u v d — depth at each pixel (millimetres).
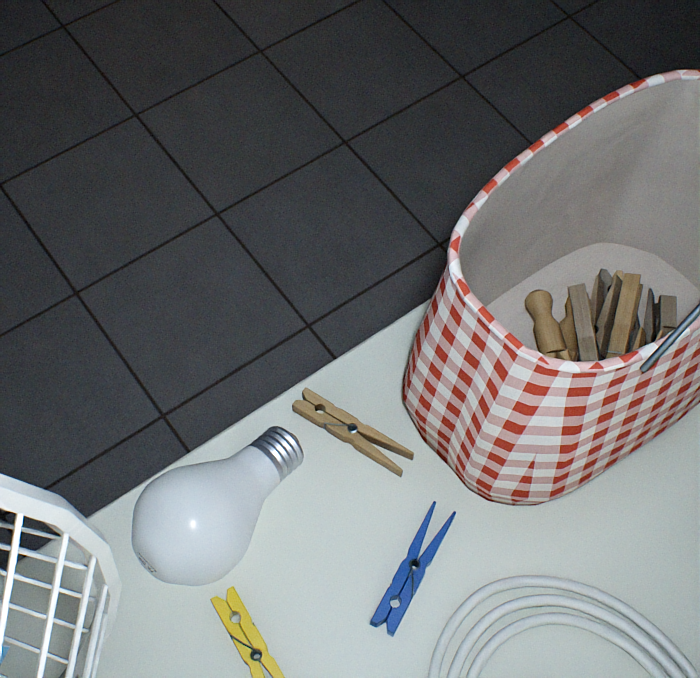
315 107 1715
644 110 497
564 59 1779
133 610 514
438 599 520
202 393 1453
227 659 503
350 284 1546
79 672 317
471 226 450
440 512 543
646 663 501
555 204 553
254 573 525
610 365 405
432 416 510
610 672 504
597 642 511
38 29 1788
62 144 1665
